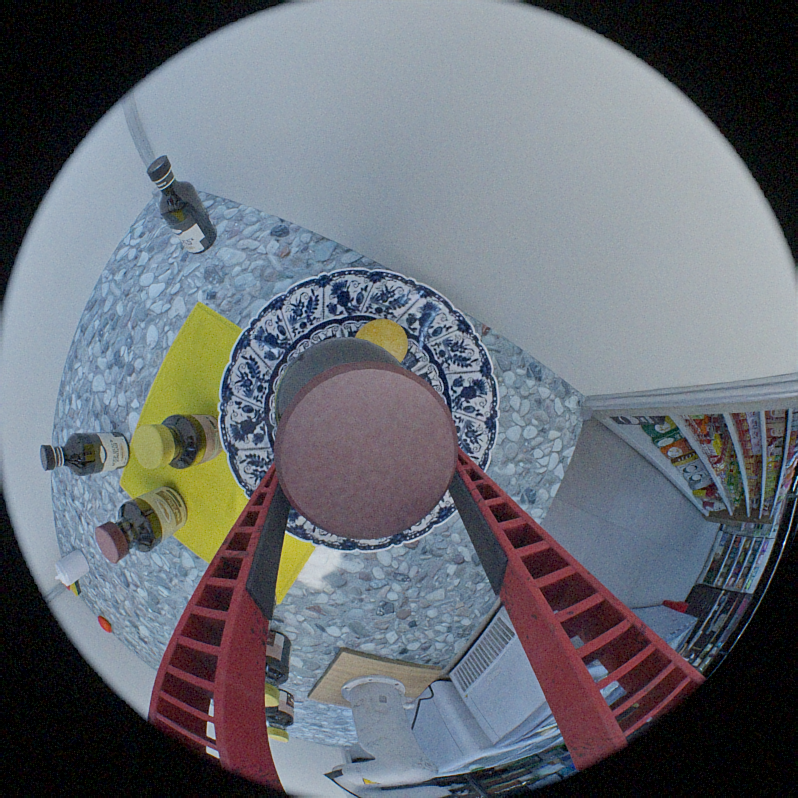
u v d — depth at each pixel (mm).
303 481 69
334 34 71
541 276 304
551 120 121
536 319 390
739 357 165
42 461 121
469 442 412
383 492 74
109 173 164
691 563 2009
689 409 831
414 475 75
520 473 484
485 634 1291
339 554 419
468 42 71
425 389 74
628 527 1647
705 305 168
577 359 422
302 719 360
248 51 68
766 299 74
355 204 329
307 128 212
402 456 74
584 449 1561
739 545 1552
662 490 1754
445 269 390
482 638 1287
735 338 155
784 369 79
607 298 269
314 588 407
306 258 431
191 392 385
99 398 338
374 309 409
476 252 325
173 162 289
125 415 354
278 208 395
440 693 1130
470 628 454
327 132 215
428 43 82
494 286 372
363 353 139
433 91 137
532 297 350
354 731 380
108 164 138
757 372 143
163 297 377
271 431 382
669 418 1301
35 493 162
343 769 124
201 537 373
